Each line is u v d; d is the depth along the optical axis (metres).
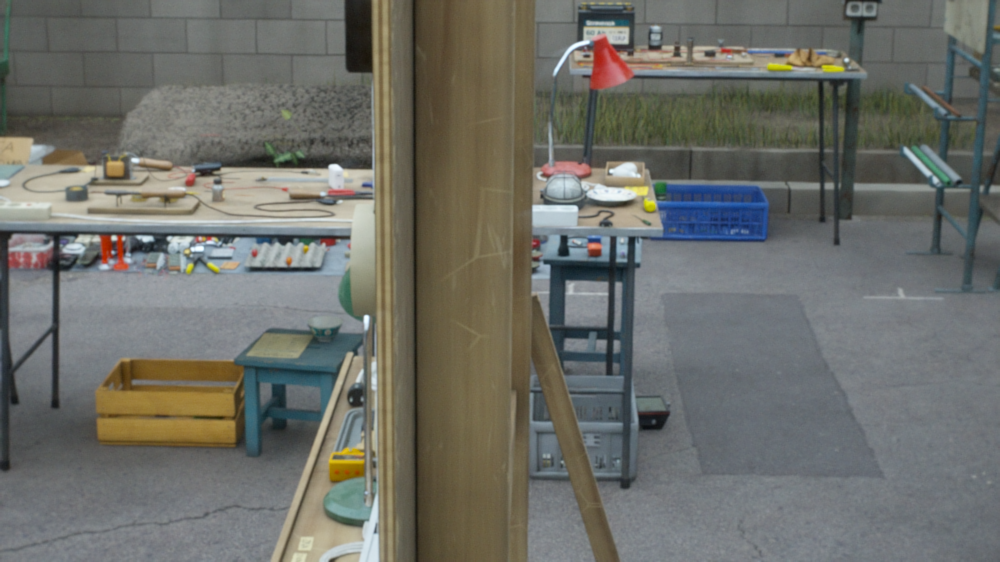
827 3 9.552
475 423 1.276
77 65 9.774
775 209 7.732
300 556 2.432
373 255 1.205
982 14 6.257
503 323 1.254
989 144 8.524
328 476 2.717
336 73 9.742
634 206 4.640
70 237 7.163
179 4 9.661
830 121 9.064
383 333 1.093
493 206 1.230
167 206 4.559
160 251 6.981
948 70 6.865
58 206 4.625
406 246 1.175
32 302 6.303
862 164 8.290
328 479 2.706
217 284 6.553
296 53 9.718
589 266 5.268
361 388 3.018
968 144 8.498
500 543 1.302
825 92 9.688
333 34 9.682
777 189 7.707
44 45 9.748
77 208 4.605
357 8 1.161
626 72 4.943
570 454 3.170
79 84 9.804
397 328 1.114
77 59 9.764
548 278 6.666
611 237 5.049
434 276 1.246
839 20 9.575
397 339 1.116
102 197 4.653
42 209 4.473
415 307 1.265
